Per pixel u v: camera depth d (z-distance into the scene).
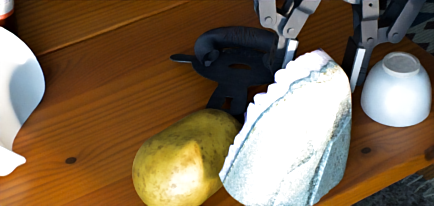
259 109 0.764
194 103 0.965
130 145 0.920
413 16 0.779
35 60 0.957
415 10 0.777
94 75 0.995
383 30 0.786
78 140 0.925
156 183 0.811
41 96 0.959
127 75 0.995
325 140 0.774
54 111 0.954
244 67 1.006
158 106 0.961
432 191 1.953
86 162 0.903
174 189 0.807
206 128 0.828
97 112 0.954
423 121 0.948
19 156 0.876
